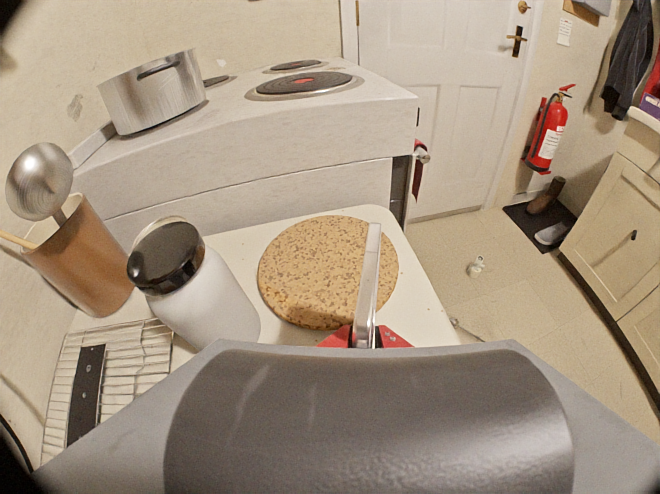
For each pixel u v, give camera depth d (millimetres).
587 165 1252
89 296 233
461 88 946
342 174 401
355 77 433
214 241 370
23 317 173
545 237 1244
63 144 284
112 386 200
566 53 845
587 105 1093
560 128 977
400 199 488
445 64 850
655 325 573
